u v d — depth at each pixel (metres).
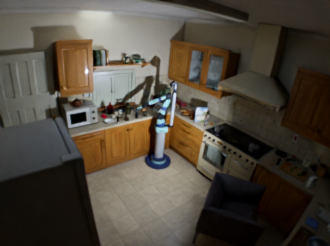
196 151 3.490
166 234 2.395
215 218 1.950
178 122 3.718
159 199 2.939
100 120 3.149
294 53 2.331
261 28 2.377
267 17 1.762
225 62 2.902
